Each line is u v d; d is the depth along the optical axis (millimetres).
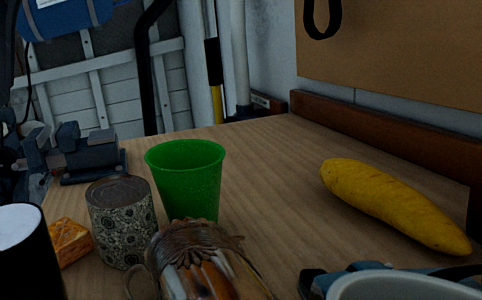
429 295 137
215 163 274
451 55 293
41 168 574
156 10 1384
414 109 356
